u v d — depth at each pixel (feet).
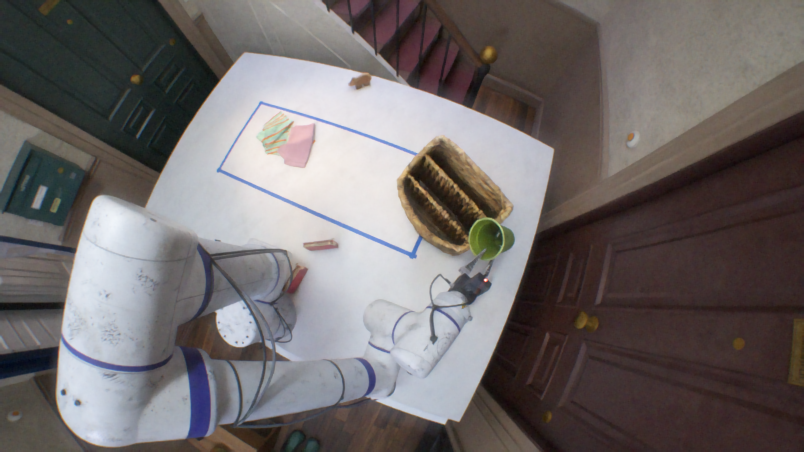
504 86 6.506
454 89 6.062
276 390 1.062
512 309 4.497
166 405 0.572
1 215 1.326
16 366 1.587
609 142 2.714
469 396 2.901
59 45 1.436
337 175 3.436
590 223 3.031
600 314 2.223
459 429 3.640
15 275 2.896
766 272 0.660
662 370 1.213
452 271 3.213
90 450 1.765
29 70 1.206
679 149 1.425
